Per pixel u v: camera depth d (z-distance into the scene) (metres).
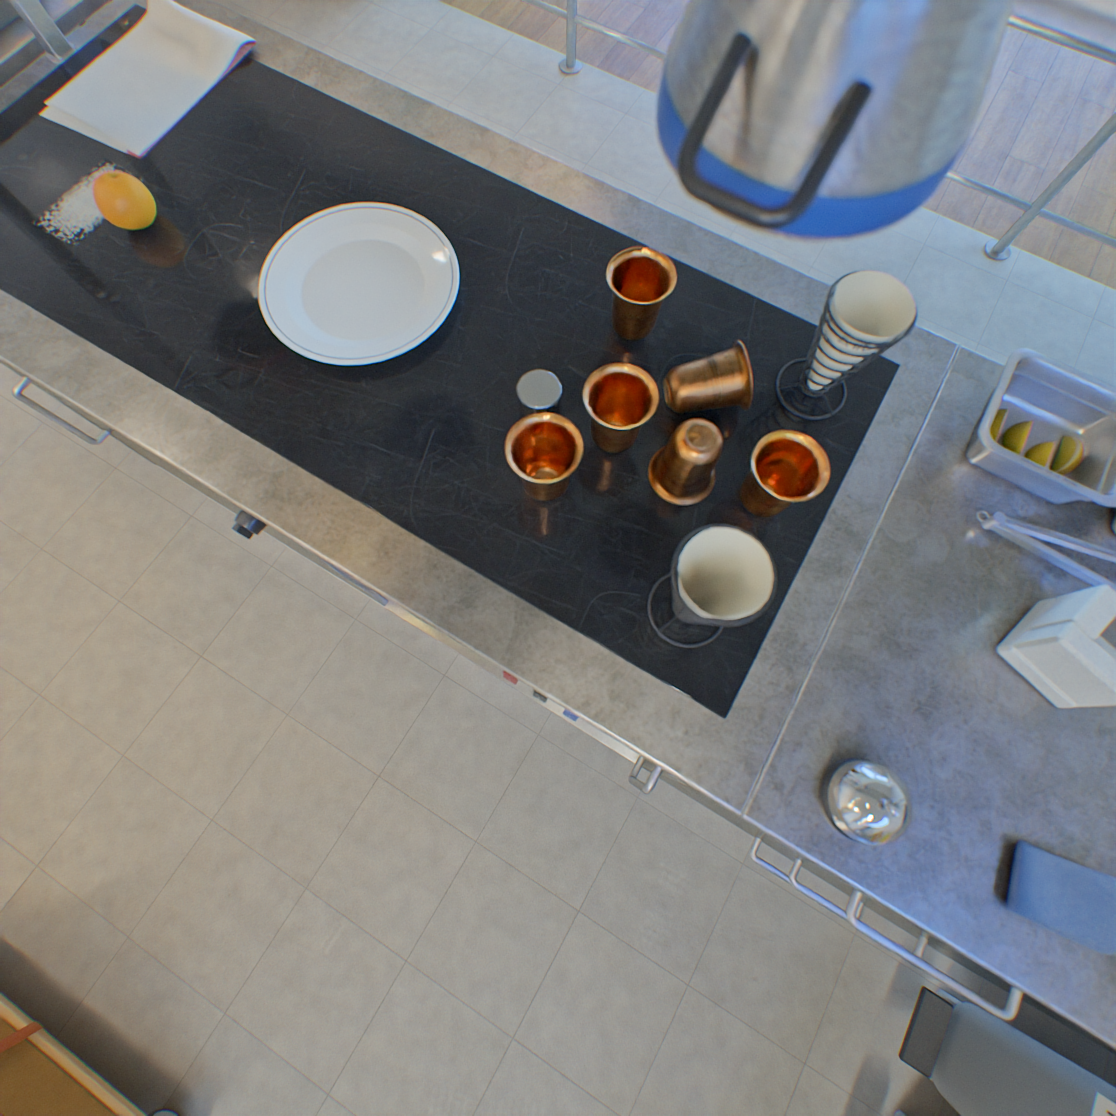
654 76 2.191
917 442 0.727
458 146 0.868
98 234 0.806
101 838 1.397
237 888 1.368
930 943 0.979
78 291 0.777
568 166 0.858
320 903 1.360
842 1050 1.285
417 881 1.376
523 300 0.780
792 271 0.805
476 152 0.865
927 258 1.945
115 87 0.885
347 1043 1.280
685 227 0.826
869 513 0.698
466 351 0.755
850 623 0.657
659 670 0.635
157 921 1.346
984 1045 1.128
